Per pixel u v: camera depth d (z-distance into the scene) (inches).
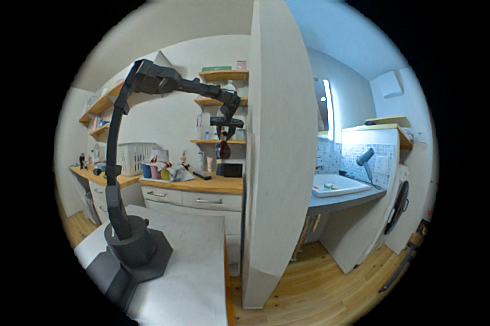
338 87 30.74
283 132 7.87
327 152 34.42
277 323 8.09
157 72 5.32
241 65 26.02
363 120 33.04
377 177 18.28
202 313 2.62
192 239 10.35
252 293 11.59
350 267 17.57
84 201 16.71
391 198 14.05
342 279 16.25
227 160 34.04
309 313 8.81
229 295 16.15
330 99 30.49
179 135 32.29
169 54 26.16
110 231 4.07
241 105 31.67
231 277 25.68
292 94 7.42
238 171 27.94
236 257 24.30
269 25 5.90
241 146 31.23
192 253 8.36
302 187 8.57
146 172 20.31
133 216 7.41
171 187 20.28
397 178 12.85
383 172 16.08
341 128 33.48
